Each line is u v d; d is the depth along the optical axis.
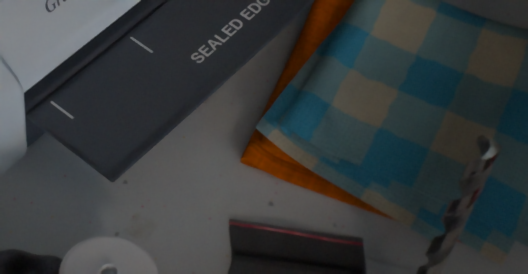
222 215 0.526
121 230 0.519
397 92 0.568
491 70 0.572
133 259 0.459
